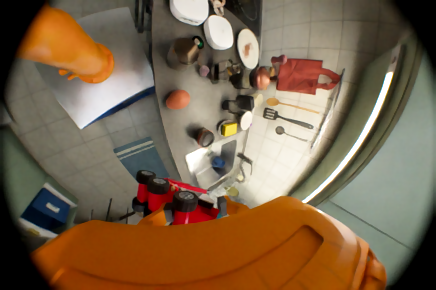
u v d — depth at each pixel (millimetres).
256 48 363
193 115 329
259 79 281
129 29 108
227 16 198
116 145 675
